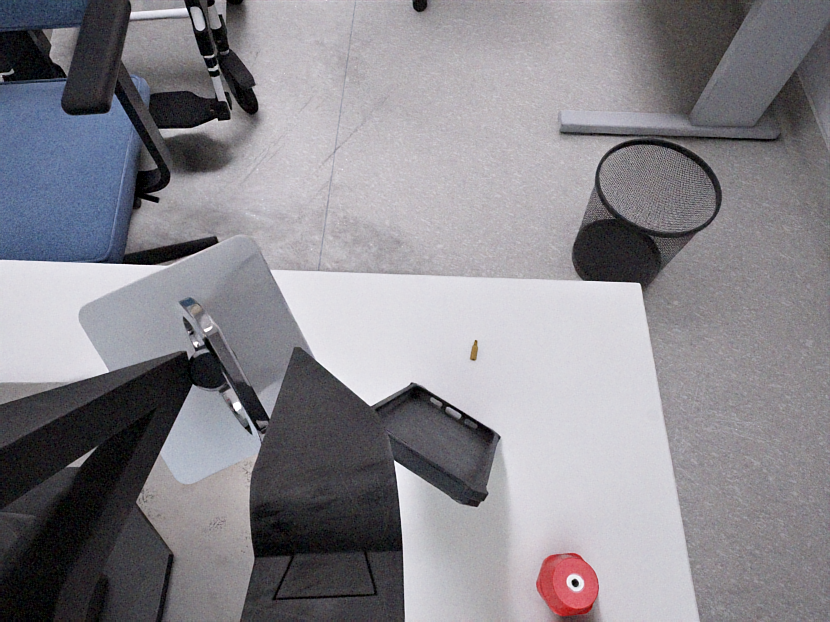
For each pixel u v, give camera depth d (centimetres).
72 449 9.9
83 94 70.9
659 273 138.6
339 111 163.1
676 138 159.8
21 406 10.0
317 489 7.1
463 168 153.6
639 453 44.6
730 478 115.5
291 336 15.0
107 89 72.1
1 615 9.7
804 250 142.3
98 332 14.3
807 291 136.7
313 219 144.9
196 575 38.8
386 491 7.1
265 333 14.9
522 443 44.8
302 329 49.3
